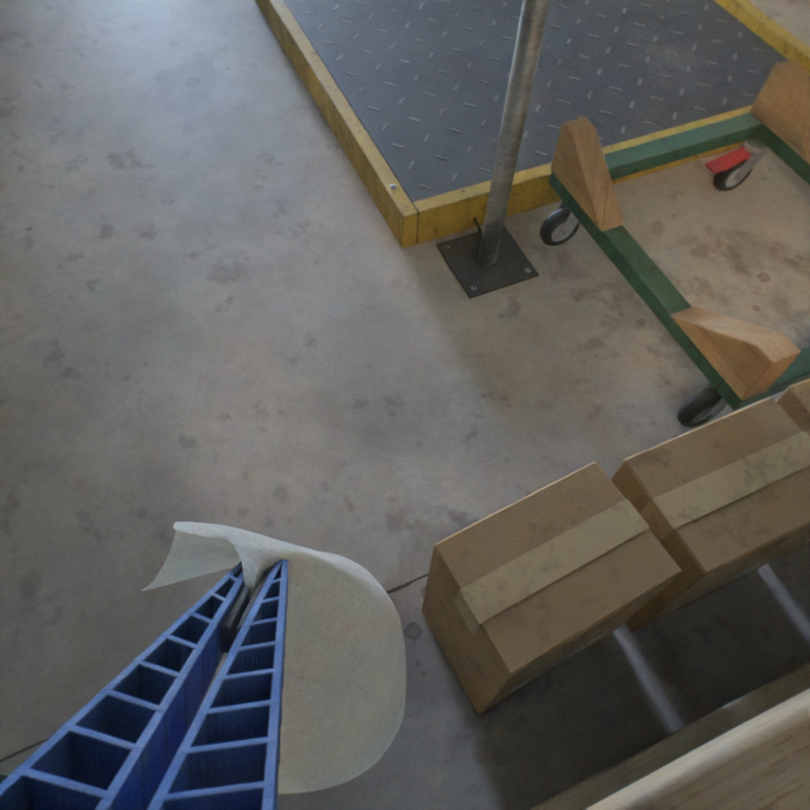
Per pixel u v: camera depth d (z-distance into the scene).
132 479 1.274
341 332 1.475
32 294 1.504
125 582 1.171
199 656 0.136
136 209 1.656
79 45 2.011
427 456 1.317
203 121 1.843
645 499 0.958
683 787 0.237
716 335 1.198
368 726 0.278
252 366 1.419
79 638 1.120
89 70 1.948
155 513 1.239
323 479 1.284
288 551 0.185
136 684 0.131
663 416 1.383
